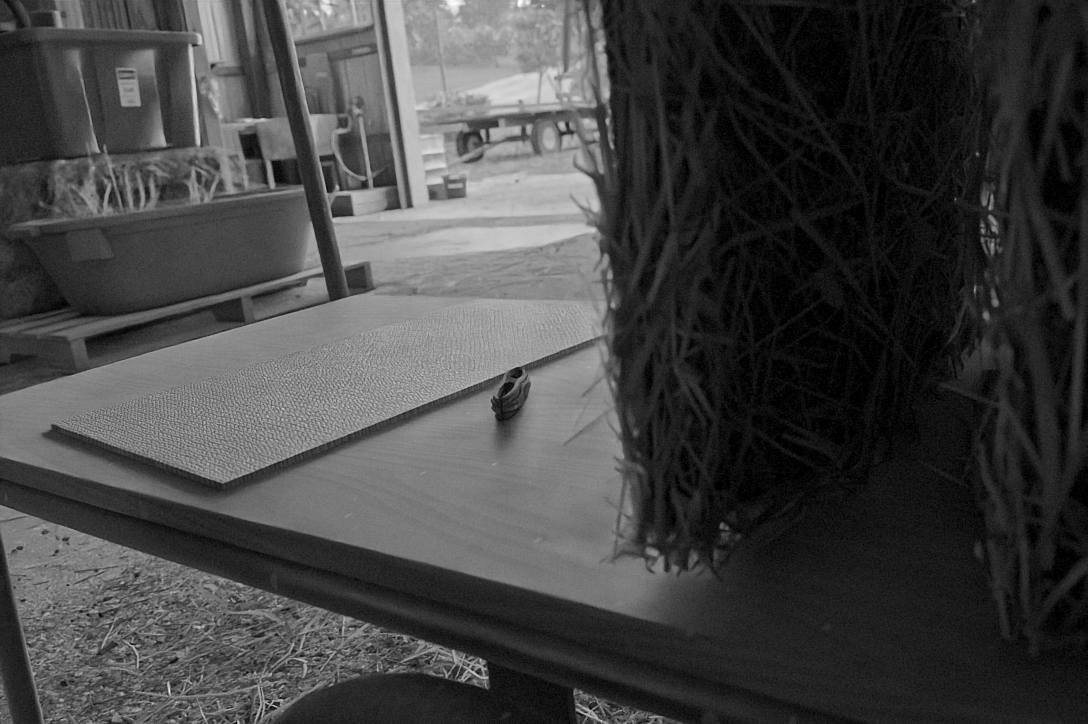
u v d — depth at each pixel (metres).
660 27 0.271
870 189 0.391
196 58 4.142
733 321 0.314
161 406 0.636
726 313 0.320
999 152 0.303
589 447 0.475
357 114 7.465
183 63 3.175
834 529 0.358
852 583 0.317
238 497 0.459
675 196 0.294
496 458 0.474
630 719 0.811
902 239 0.437
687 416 0.317
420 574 0.365
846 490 0.362
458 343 0.735
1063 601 0.259
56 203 2.832
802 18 0.317
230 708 0.880
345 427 0.542
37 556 1.298
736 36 0.304
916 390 0.514
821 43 0.331
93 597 1.152
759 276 0.330
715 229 0.290
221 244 2.819
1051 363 0.242
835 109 0.349
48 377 2.477
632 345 0.316
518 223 5.430
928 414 0.474
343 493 0.449
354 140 8.024
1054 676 0.255
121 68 2.957
